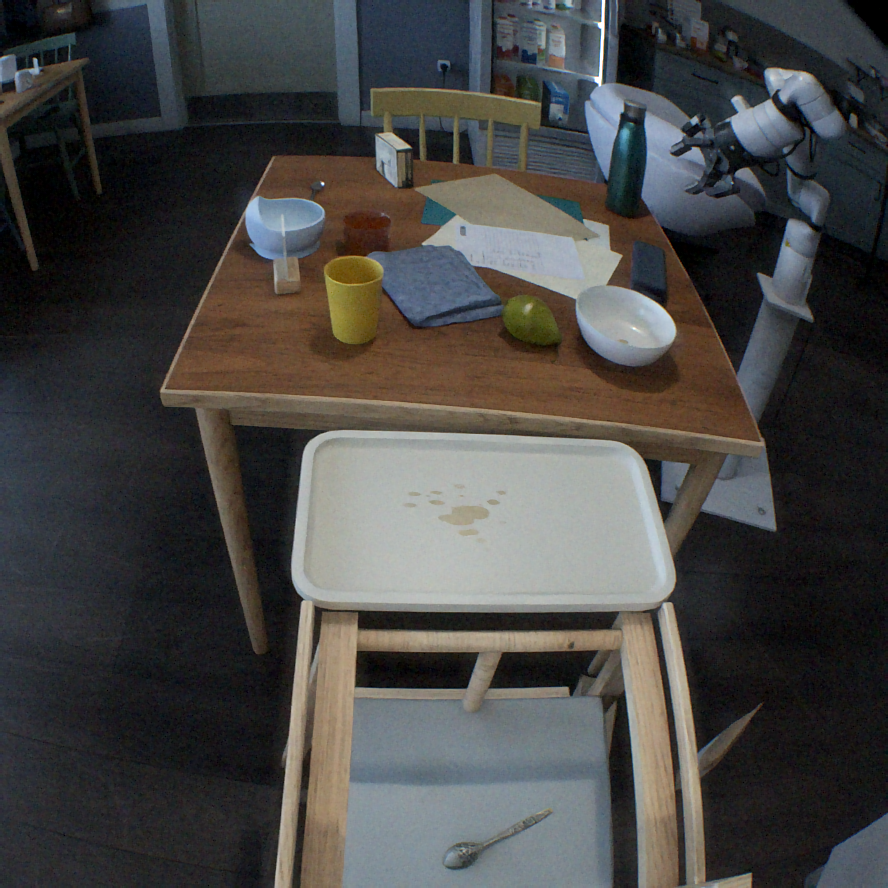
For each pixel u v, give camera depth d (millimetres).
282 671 1443
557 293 1003
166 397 895
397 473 793
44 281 2510
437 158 3094
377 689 1069
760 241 2680
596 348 868
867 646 1310
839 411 1882
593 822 684
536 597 665
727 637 1401
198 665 1460
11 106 2039
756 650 1367
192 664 1462
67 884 1142
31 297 2442
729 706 1289
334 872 527
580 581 687
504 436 806
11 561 1655
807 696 1263
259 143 3304
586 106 2149
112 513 1738
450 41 2940
